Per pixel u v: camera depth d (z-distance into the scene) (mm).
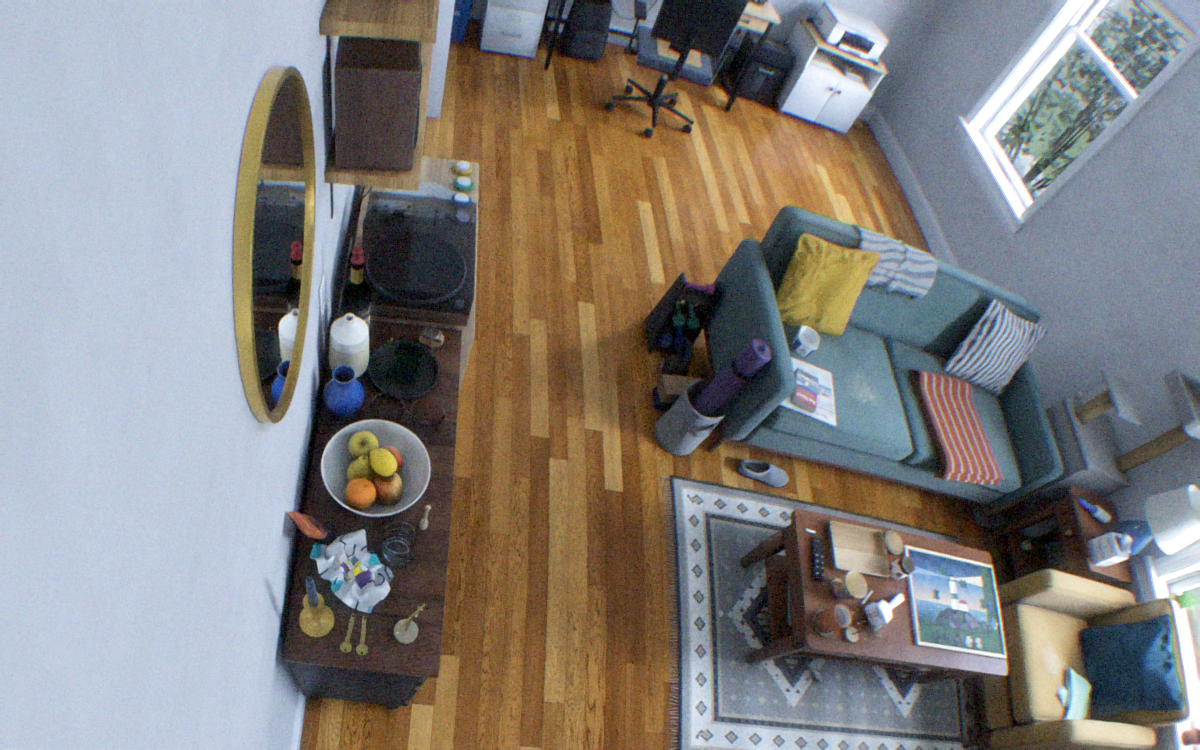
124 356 435
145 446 506
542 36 3400
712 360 2454
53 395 345
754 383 2095
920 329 2169
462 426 2531
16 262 279
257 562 1092
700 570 2378
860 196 3094
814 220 1919
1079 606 1849
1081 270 1950
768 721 2224
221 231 608
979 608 1891
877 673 2275
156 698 617
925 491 2517
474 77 3217
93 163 328
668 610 2341
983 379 2120
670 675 2276
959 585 1913
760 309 2047
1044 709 1810
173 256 491
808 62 2850
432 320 1691
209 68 469
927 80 2708
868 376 2164
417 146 1246
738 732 2214
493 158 2992
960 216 2711
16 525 328
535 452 2506
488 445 2510
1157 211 1450
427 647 1454
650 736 2217
